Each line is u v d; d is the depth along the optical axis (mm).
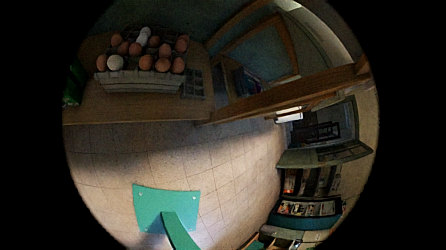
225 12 278
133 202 202
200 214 434
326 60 123
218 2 205
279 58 699
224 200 597
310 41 149
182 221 326
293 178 1497
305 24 127
